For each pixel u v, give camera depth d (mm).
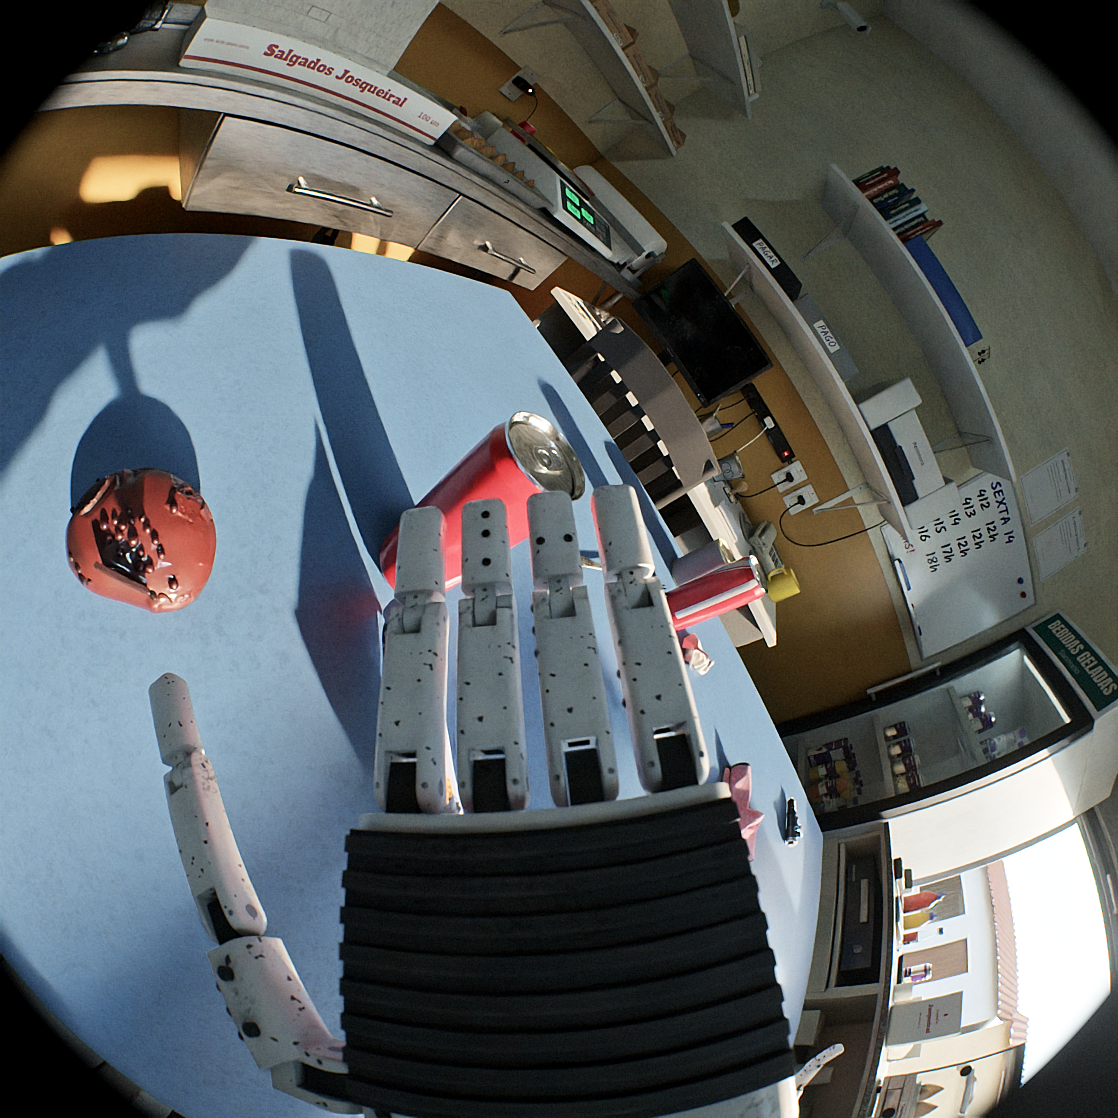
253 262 247
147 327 157
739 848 53
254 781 145
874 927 609
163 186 342
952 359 728
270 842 135
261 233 700
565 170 625
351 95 227
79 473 113
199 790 68
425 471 327
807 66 542
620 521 112
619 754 358
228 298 219
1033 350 636
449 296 489
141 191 302
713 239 1081
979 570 1001
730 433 1333
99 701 98
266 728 162
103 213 258
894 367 968
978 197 502
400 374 350
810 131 715
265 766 153
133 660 120
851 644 1362
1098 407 512
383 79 225
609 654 415
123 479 117
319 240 507
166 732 75
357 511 261
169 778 68
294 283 281
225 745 142
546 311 954
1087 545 685
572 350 1279
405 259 1196
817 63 512
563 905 50
